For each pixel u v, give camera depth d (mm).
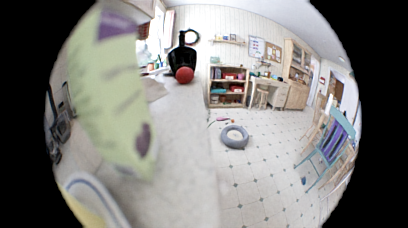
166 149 95
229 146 1257
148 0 217
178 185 65
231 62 1841
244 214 550
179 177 71
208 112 1999
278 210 473
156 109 169
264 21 1173
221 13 1192
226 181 863
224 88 1988
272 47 1544
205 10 1152
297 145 1111
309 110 2234
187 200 55
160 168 77
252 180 833
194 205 52
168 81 378
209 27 1402
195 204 53
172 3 909
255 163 1003
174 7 1048
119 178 60
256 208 572
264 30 1326
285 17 685
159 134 114
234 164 1026
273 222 384
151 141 81
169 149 95
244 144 1191
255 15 1118
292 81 1589
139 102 63
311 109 2328
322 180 429
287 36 1263
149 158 71
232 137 1298
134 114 55
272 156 1046
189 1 923
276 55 1646
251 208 585
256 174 883
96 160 65
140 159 57
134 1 127
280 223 338
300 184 600
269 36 1395
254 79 1667
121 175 60
